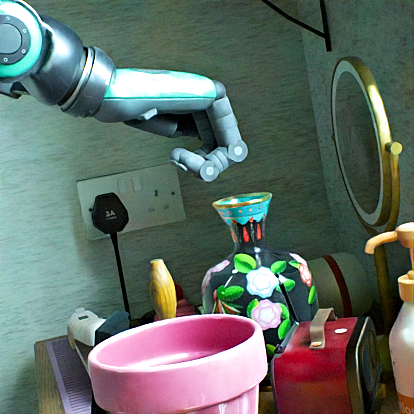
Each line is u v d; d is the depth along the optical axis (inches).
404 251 46.60
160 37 53.83
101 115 33.52
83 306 54.55
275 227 56.40
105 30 53.17
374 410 32.63
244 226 37.44
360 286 44.35
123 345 31.78
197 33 54.23
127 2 53.26
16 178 53.03
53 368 46.61
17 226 53.32
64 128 53.27
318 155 56.47
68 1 52.60
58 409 40.78
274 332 36.51
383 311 38.89
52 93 32.18
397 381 30.25
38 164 53.19
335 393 31.16
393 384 36.76
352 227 53.44
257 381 28.66
